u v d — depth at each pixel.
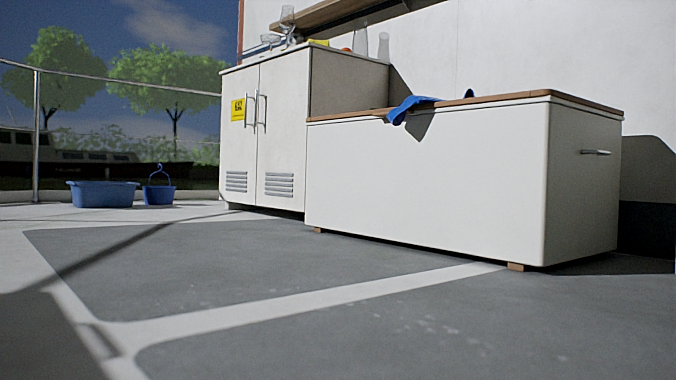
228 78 2.347
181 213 2.156
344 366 0.501
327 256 1.163
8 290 0.756
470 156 1.137
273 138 2.002
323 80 1.856
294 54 1.886
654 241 1.290
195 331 0.595
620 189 1.360
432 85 1.911
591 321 0.684
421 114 1.270
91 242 1.254
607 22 1.394
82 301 0.707
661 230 1.278
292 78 1.895
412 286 0.877
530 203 1.015
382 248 1.315
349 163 1.487
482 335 0.612
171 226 1.658
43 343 0.537
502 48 1.665
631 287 0.913
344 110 1.933
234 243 1.321
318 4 2.276
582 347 0.577
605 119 1.190
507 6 1.652
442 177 1.202
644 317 0.712
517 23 1.621
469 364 0.515
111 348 0.529
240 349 0.539
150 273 0.911
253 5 3.092
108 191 2.299
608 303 0.788
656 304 0.790
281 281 0.882
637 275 1.032
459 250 1.157
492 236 1.086
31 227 1.514
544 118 0.993
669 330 0.653
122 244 1.239
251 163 2.149
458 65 1.812
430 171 1.233
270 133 2.022
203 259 1.071
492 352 0.552
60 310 0.661
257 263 1.046
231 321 0.640
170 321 0.631
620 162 1.271
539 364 0.520
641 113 1.320
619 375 0.496
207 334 0.584
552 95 0.985
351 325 0.638
